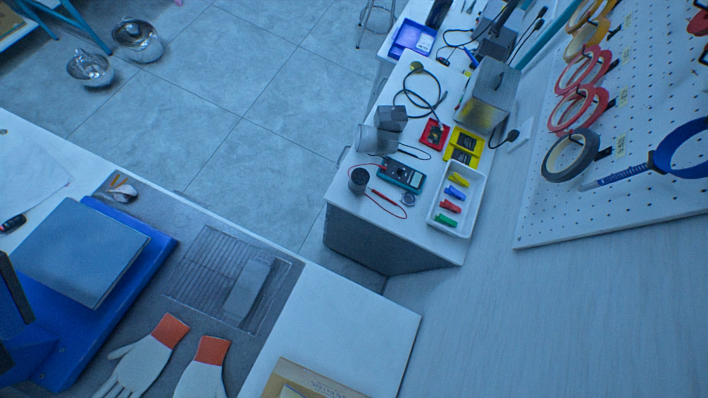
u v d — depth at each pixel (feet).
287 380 2.046
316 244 5.392
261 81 6.547
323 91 6.716
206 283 2.573
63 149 2.898
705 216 0.986
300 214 5.555
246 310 2.508
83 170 2.854
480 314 1.975
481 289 2.108
